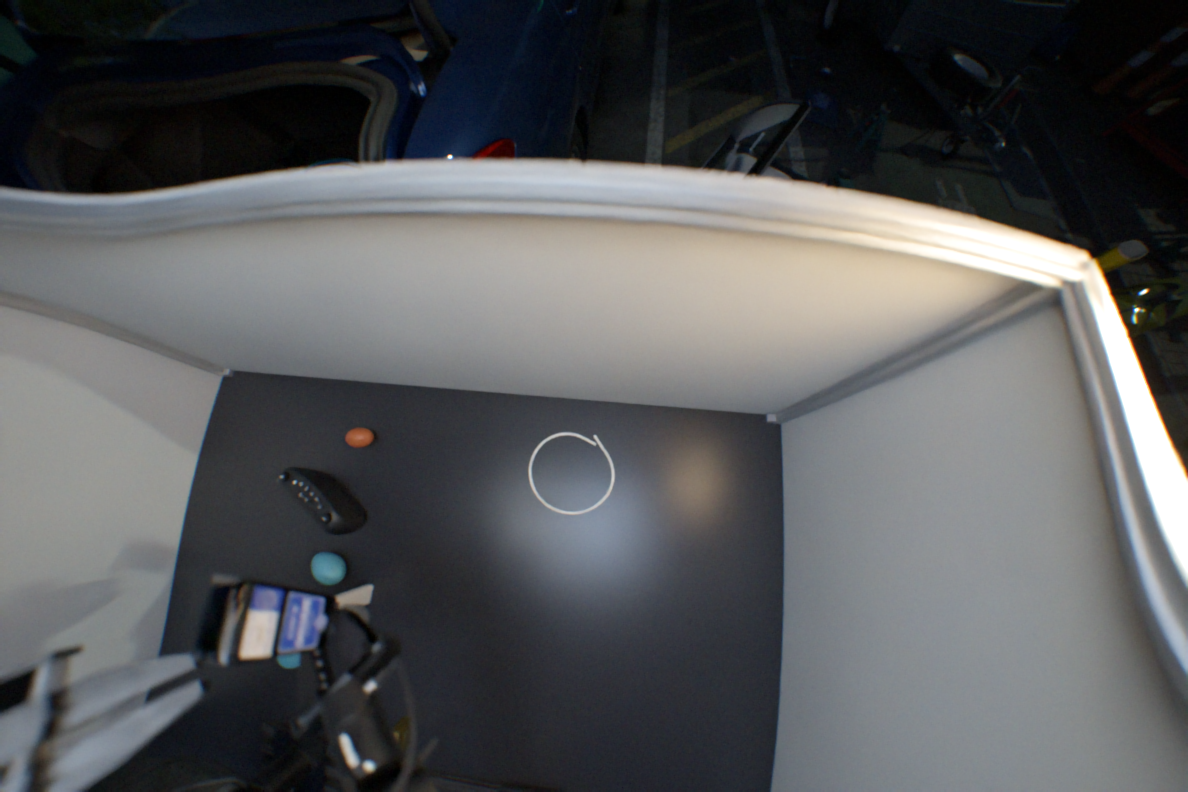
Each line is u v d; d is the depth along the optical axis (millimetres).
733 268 272
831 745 408
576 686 584
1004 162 2099
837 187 1896
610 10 1839
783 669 582
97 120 681
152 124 849
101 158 752
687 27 2432
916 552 344
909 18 1677
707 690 582
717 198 190
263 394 735
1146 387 1591
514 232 252
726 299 317
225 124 1016
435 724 559
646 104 2120
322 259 294
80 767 190
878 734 334
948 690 264
